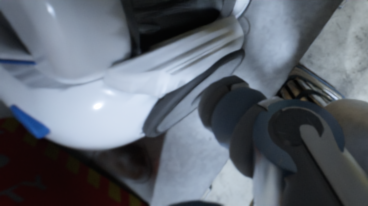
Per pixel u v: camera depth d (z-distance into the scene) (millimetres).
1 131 308
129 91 165
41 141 329
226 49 226
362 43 1313
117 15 121
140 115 202
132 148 346
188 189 346
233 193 1191
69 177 305
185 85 196
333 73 1286
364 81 1292
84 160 341
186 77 183
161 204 342
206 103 68
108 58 134
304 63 1281
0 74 163
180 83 187
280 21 380
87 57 121
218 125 62
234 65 297
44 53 116
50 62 121
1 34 132
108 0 114
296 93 774
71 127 176
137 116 200
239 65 342
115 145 228
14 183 260
